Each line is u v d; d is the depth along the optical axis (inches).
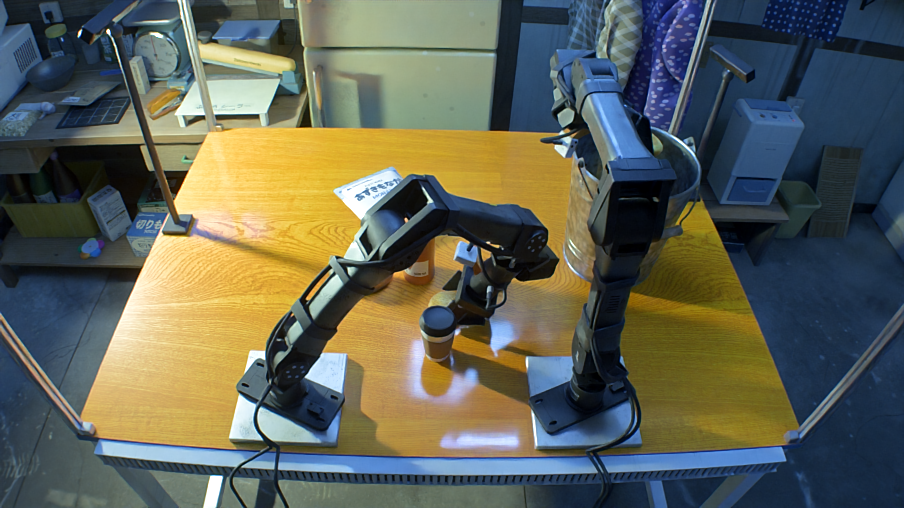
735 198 93.59
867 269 102.10
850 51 88.24
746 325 46.41
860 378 32.95
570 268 50.38
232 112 69.76
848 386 33.47
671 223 43.99
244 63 73.32
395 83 65.82
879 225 109.71
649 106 69.61
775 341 89.63
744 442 38.83
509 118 98.09
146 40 74.43
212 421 38.73
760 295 96.66
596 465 36.91
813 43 87.55
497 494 71.46
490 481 38.25
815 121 98.36
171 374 41.18
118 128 70.69
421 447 38.26
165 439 37.47
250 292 47.14
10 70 74.67
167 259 49.34
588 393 38.08
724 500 46.56
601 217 30.79
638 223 30.57
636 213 30.61
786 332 90.98
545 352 44.09
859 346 89.00
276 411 39.05
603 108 32.44
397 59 63.74
